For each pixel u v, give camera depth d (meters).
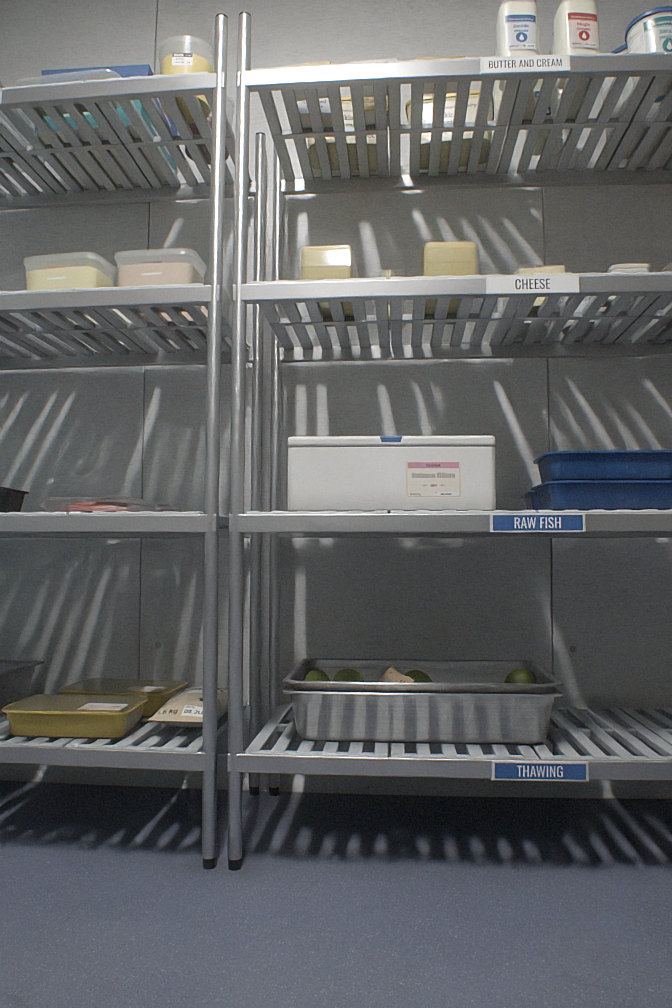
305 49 1.926
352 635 1.815
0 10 2.012
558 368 1.815
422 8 1.907
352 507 1.396
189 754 1.338
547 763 1.278
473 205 1.860
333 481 1.401
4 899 1.186
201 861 1.358
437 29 1.900
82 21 1.988
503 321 1.584
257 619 1.774
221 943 1.062
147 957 1.020
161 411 1.893
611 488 1.343
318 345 1.809
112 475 1.893
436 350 1.782
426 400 1.838
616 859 1.358
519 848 1.419
